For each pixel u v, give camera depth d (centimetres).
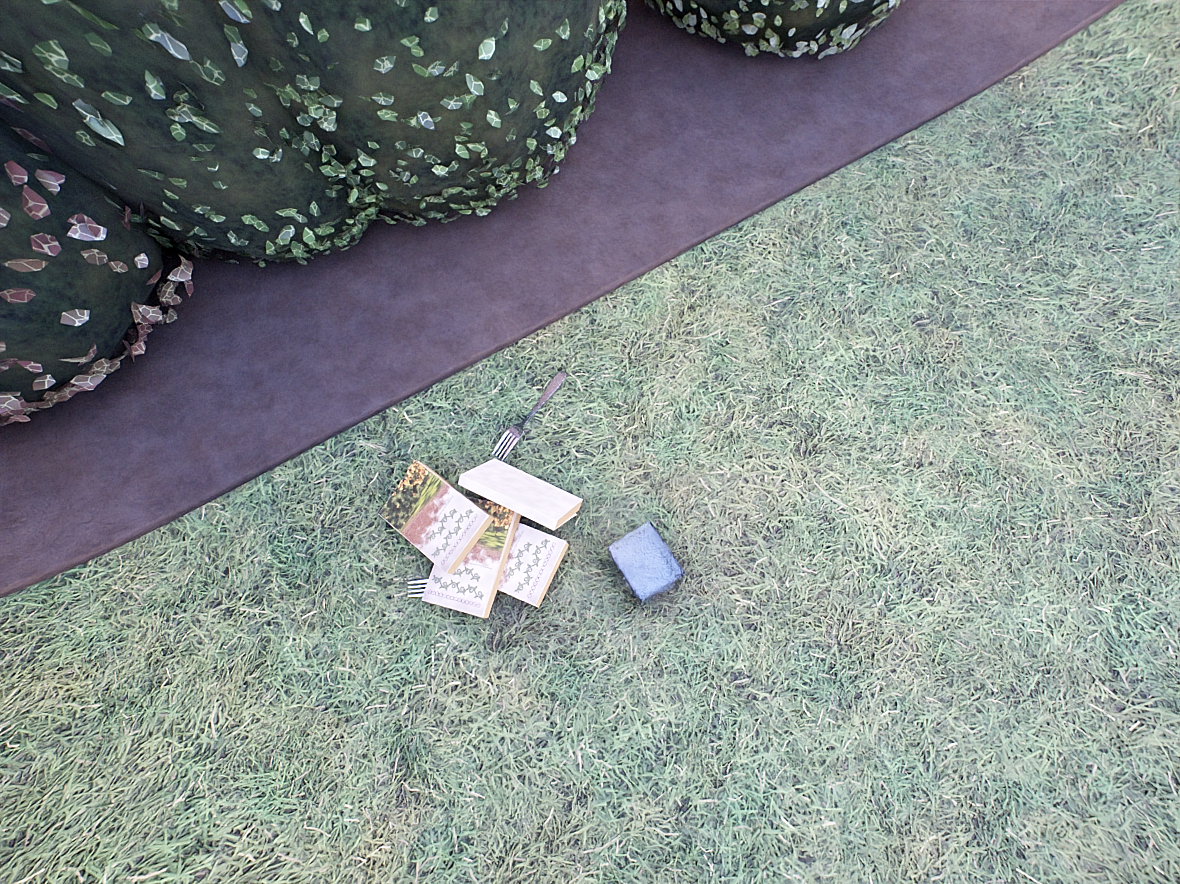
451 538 99.0
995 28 145.2
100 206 98.1
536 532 101.5
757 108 138.4
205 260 124.7
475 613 96.4
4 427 112.0
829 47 144.8
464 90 92.2
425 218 128.2
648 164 132.9
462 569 99.1
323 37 78.9
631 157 133.6
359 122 92.1
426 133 97.7
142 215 102.6
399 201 115.0
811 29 134.8
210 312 120.4
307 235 105.6
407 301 121.1
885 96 139.3
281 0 78.8
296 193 101.7
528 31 91.4
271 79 88.0
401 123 94.5
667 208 128.7
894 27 146.6
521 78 96.9
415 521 102.0
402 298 121.3
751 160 133.1
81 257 96.4
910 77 141.2
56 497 107.5
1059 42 144.0
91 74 83.5
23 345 95.0
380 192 108.9
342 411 112.8
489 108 96.7
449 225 127.5
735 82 141.2
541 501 100.5
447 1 81.9
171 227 101.1
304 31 81.0
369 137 95.2
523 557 100.3
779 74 142.0
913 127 136.9
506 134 104.0
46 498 107.5
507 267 123.8
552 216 128.2
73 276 96.1
